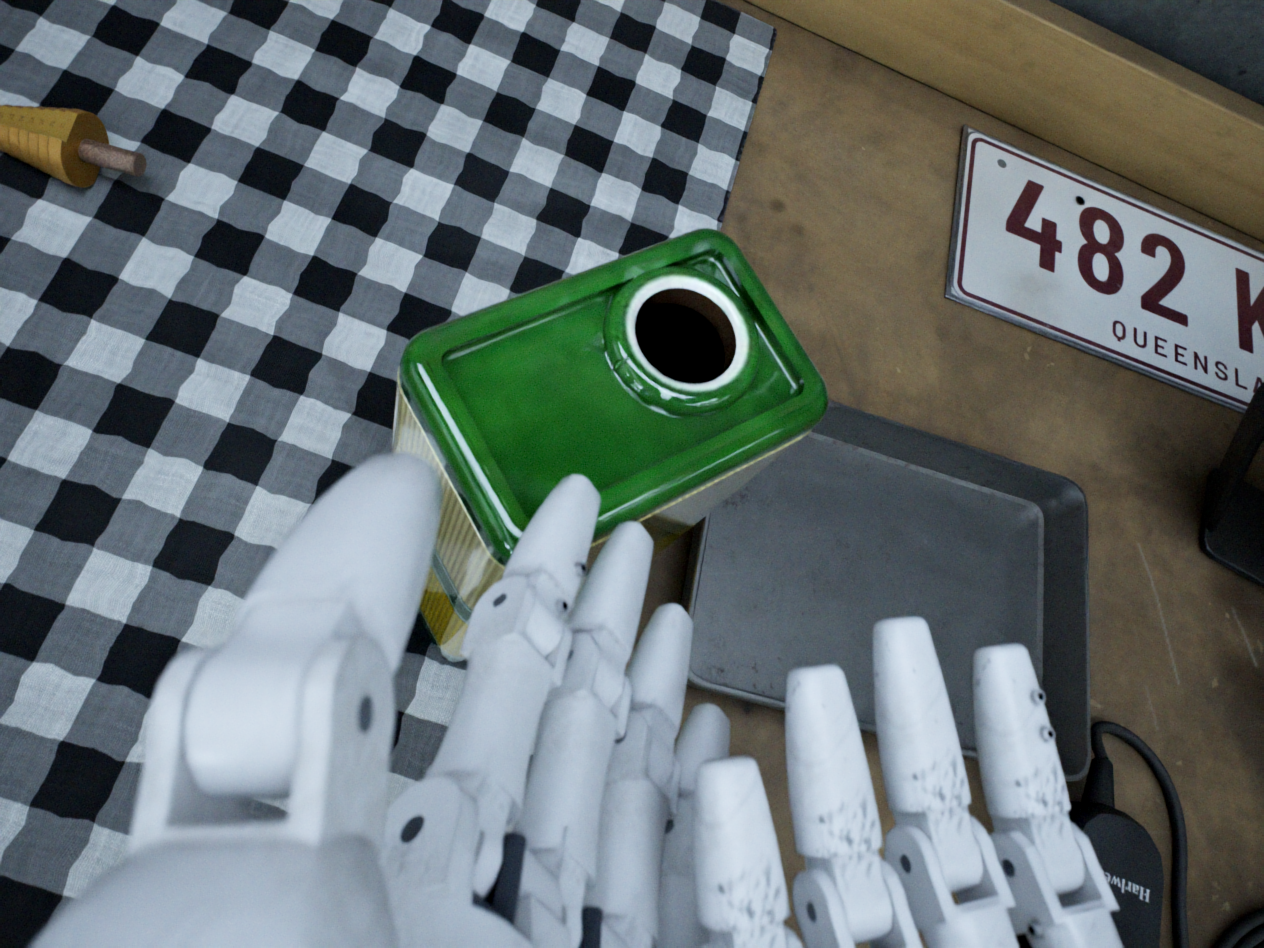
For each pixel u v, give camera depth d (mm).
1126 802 431
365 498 84
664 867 167
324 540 78
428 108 456
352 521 80
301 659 66
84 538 345
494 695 135
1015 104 560
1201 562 494
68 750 320
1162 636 470
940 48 539
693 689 391
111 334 374
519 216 449
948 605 437
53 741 319
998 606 445
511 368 224
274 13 450
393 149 442
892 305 497
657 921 147
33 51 407
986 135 560
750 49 533
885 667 156
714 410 233
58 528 343
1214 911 423
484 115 464
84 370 366
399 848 114
